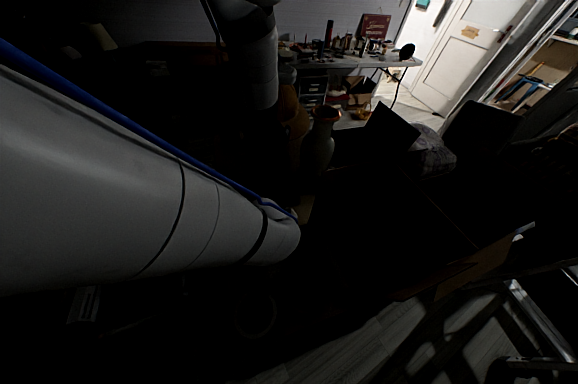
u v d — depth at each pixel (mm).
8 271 58
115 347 962
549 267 922
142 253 91
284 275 552
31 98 59
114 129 83
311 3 1951
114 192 74
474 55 2388
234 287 530
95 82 1622
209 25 1844
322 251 592
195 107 2076
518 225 626
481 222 719
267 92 282
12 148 52
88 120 73
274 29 223
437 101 2906
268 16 225
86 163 67
